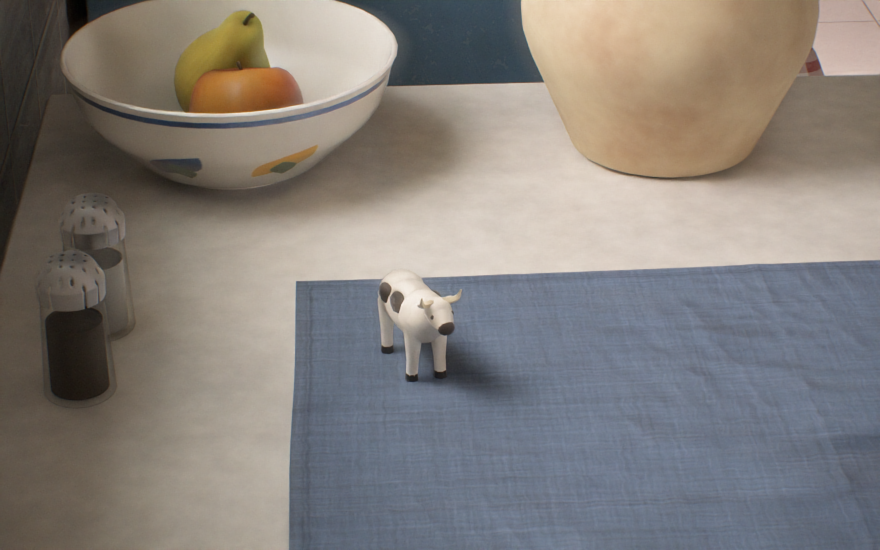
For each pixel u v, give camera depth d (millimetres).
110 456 1076
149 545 1006
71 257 1095
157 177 1374
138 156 1313
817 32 3656
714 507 1030
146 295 1230
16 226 1311
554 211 1327
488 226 1308
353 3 1769
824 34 3647
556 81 1348
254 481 1055
